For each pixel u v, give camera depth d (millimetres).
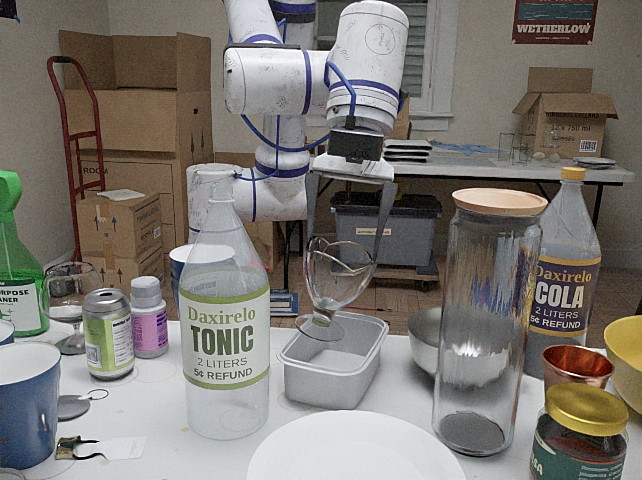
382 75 747
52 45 2909
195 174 1533
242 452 662
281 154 1527
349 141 679
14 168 2652
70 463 637
